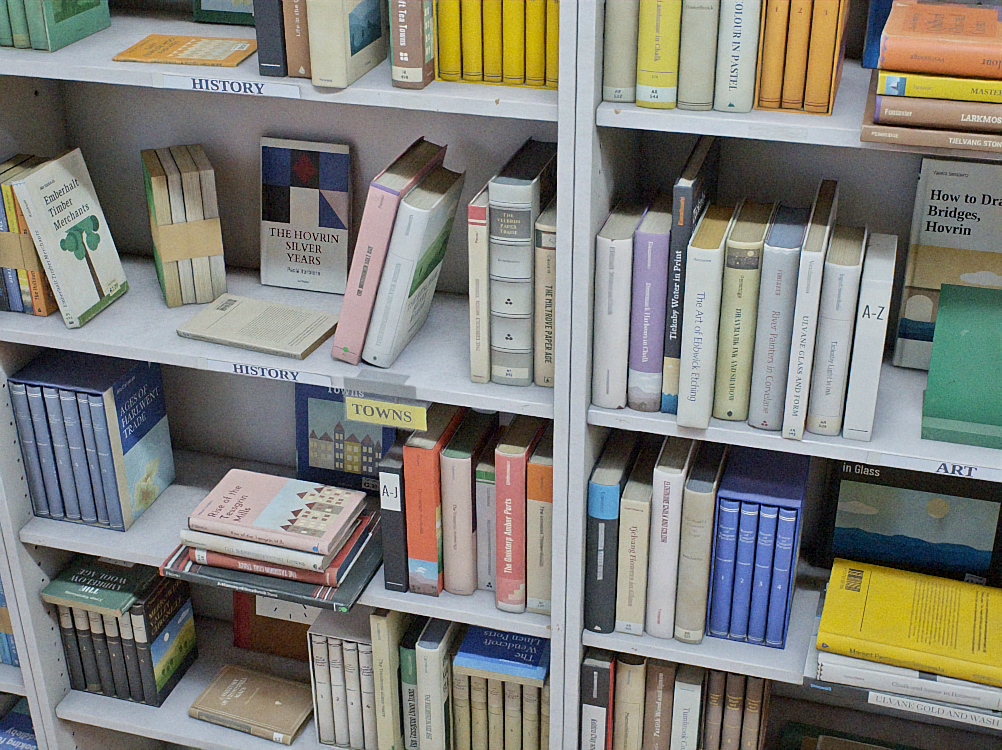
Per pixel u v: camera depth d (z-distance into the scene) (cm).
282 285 183.8
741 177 164.7
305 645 212.6
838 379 146.0
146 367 188.9
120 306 179.4
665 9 133.1
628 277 147.3
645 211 149.8
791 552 160.2
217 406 203.5
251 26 168.2
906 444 147.9
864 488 175.7
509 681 178.3
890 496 175.1
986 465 144.1
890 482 174.5
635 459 168.7
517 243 151.0
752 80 135.4
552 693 174.1
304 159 178.0
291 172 179.0
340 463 196.2
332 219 179.2
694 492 157.5
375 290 158.8
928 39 124.3
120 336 171.7
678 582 164.4
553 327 155.6
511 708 184.7
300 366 164.4
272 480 184.4
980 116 124.6
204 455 207.0
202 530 176.6
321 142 176.8
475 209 150.2
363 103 145.3
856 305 143.9
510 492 164.5
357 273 158.2
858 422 147.6
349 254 181.4
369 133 176.0
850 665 157.3
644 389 152.9
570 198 142.5
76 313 172.8
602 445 167.2
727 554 162.4
